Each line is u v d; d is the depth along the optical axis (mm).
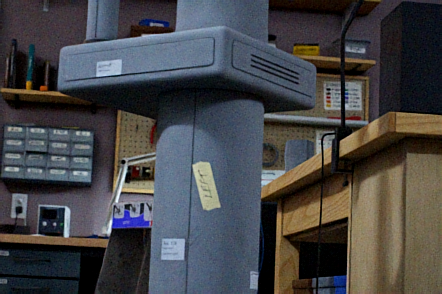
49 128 4943
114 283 3643
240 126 1644
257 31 1704
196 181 1618
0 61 5110
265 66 1646
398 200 2028
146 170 5019
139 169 5012
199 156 1624
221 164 1623
